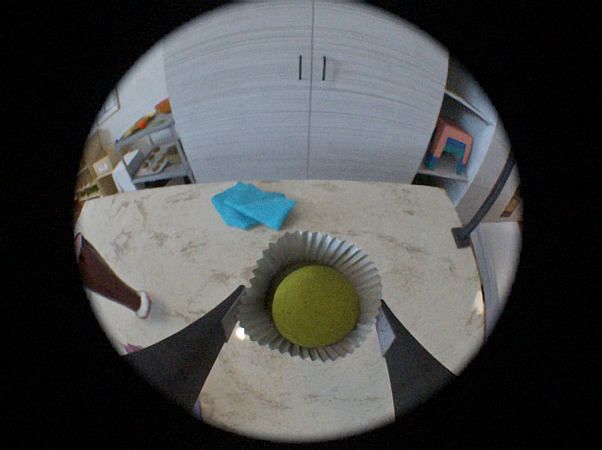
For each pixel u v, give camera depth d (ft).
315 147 2.756
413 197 1.492
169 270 1.074
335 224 1.319
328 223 1.323
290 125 2.463
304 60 1.699
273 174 3.171
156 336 0.771
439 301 0.936
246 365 0.765
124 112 3.234
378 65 1.646
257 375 0.732
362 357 0.791
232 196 1.364
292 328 0.257
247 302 0.303
